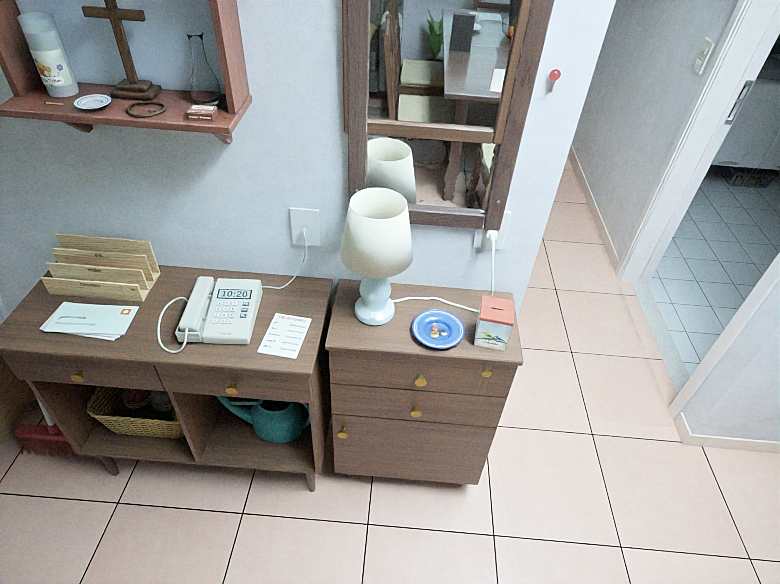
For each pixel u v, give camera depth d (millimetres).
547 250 2963
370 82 1123
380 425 1566
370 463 1724
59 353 1276
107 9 1016
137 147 1281
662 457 2019
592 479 1935
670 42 2451
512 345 1355
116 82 1159
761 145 3268
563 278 2787
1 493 1790
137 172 1330
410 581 1646
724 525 1834
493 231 1351
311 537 1730
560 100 1135
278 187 1332
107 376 1361
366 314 1374
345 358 1363
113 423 1671
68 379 1382
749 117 3155
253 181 1325
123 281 1424
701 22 2197
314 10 1045
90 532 1708
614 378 2296
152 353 1288
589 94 3520
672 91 2392
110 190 1373
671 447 2054
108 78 1154
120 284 1379
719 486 1944
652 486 1928
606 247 2989
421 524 1780
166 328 1351
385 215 1298
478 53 1069
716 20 2087
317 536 1733
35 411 2030
